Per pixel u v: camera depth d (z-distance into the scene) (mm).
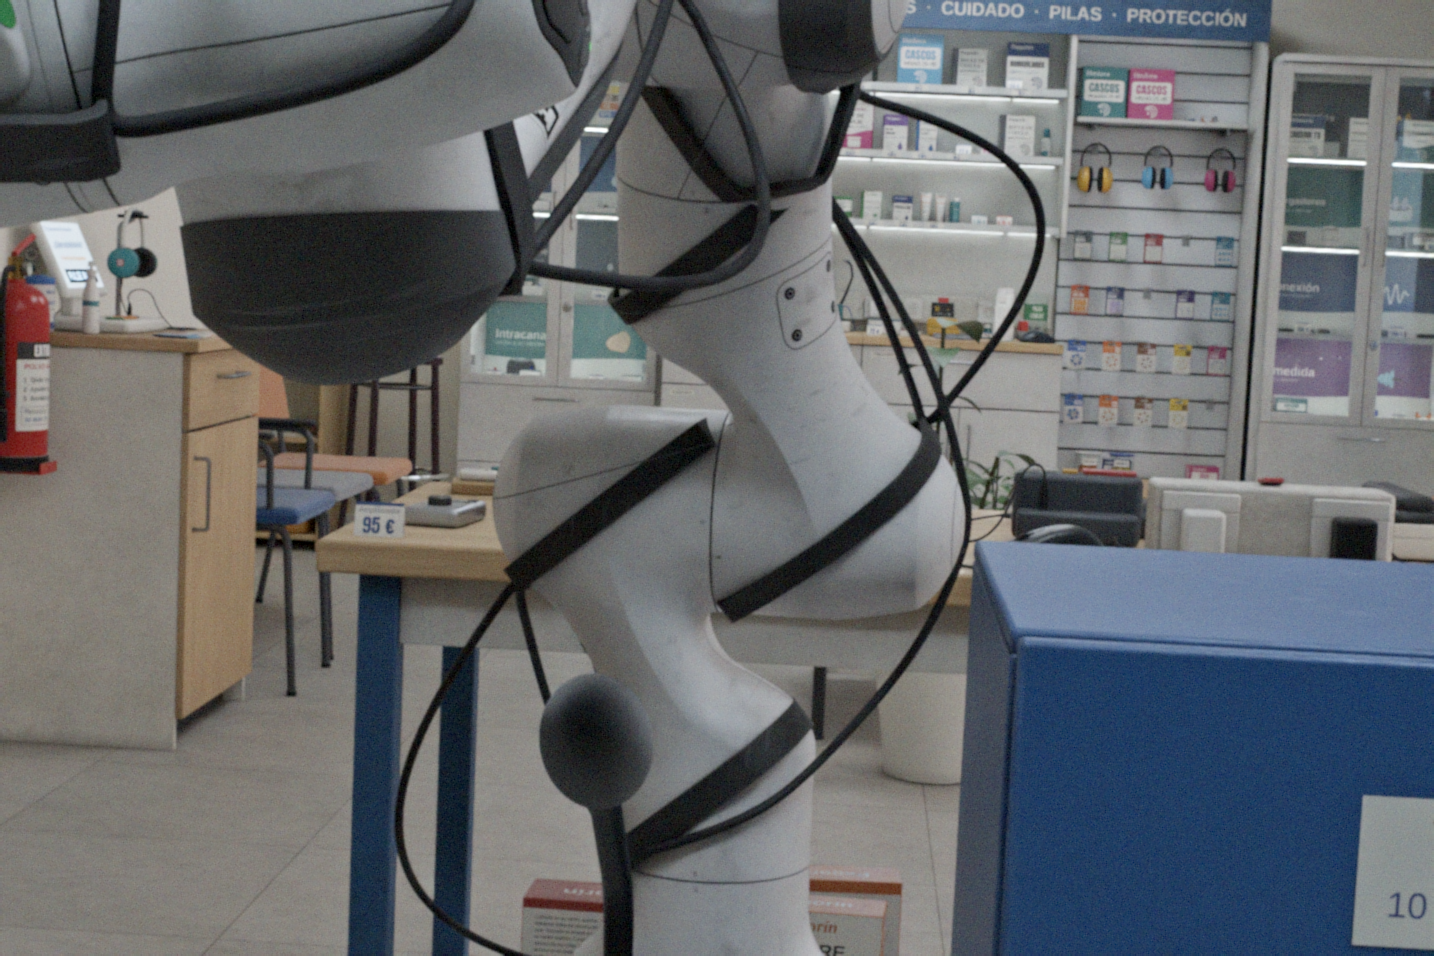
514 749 5323
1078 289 8526
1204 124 8270
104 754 5080
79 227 5439
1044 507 2666
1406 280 8468
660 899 1229
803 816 1250
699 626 1251
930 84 8263
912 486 1195
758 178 963
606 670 1239
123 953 3691
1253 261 8251
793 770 1236
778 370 1167
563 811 4758
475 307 700
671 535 1208
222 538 5401
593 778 510
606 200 8613
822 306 1178
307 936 3826
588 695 502
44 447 4989
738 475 1201
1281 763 677
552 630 2472
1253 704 676
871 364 8098
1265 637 692
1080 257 8419
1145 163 8373
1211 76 8428
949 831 4739
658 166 1130
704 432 1212
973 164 8512
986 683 787
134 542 5111
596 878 4262
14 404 4921
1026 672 679
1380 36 8414
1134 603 751
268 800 4735
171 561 5110
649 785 1229
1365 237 8071
